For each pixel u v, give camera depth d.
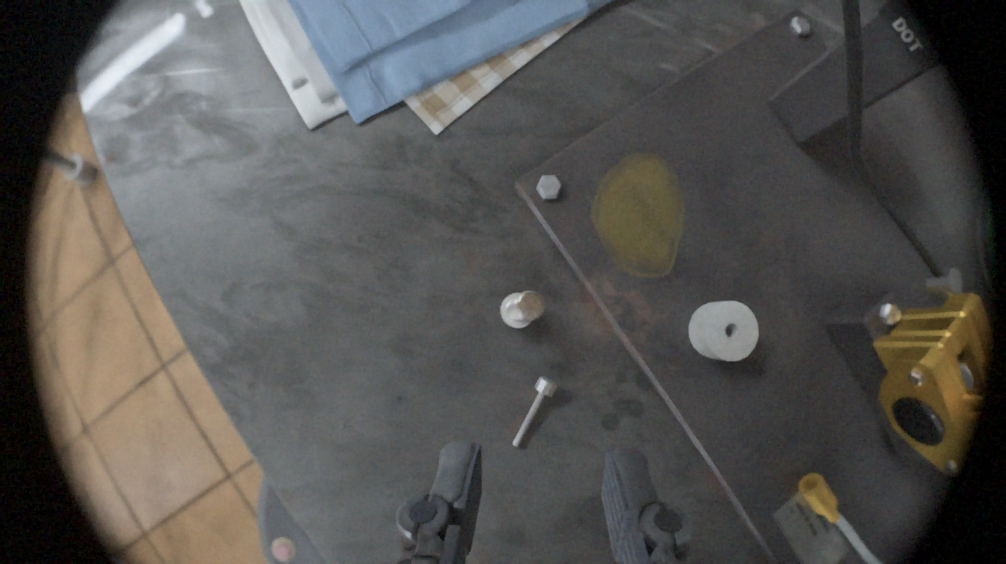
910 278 0.202
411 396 0.188
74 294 1.023
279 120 0.197
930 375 0.136
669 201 0.196
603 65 0.210
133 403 1.007
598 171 0.196
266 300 0.188
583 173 0.195
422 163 0.199
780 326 0.194
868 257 0.201
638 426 0.193
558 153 0.197
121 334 1.023
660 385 0.188
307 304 0.189
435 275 0.194
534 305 0.136
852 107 0.132
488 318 0.194
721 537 0.190
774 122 0.205
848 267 0.200
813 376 0.193
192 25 0.199
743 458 0.187
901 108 0.222
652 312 0.191
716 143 0.201
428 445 0.187
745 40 0.209
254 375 0.185
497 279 0.196
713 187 0.199
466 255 0.196
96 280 1.031
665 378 0.188
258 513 0.767
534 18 0.203
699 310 0.189
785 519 0.185
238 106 0.197
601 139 0.198
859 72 0.119
